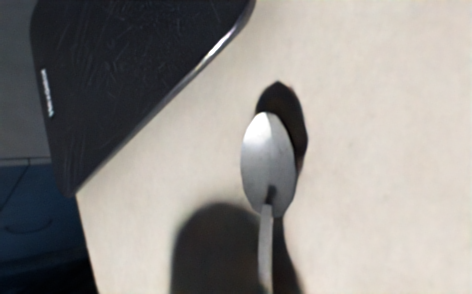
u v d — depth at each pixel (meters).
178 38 0.171
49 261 1.957
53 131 0.272
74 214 1.460
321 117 0.141
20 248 1.640
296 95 0.148
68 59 0.253
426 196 0.116
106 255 0.255
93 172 0.231
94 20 0.227
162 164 0.210
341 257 0.135
